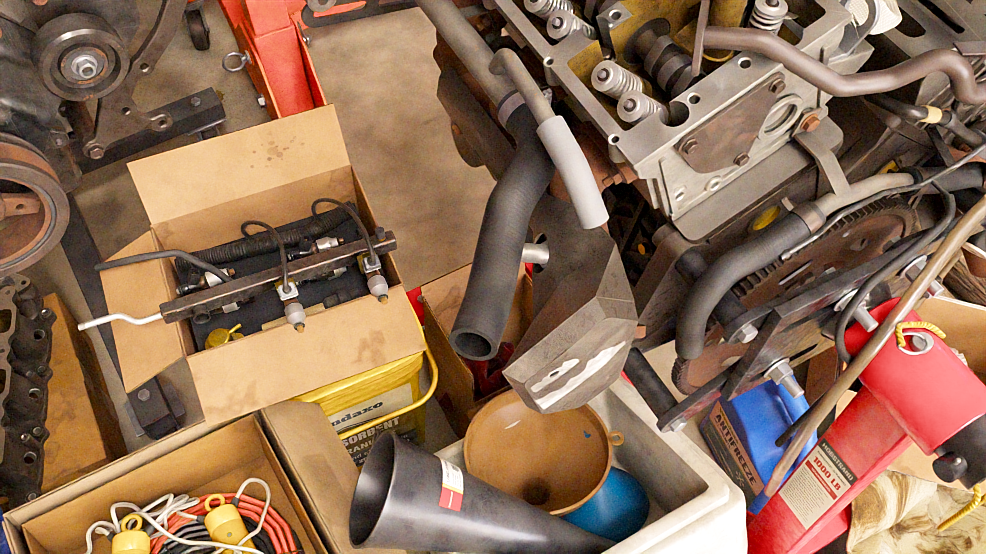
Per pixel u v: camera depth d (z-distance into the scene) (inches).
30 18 32.79
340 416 52.20
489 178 75.17
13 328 55.22
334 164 49.20
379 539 38.91
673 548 41.51
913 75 26.70
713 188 30.73
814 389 59.98
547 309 28.68
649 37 29.69
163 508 45.40
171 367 65.44
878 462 34.26
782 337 30.71
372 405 52.96
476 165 39.51
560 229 30.14
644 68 29.94
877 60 31.00
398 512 38.56
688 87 28.48
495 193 27.38
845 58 28.90
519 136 28.82
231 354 43.17
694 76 28.18
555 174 30.62
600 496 49.32
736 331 29.22
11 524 41.30
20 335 56.07
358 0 36.14
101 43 32.96
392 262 46.25
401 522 38.76
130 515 42.87
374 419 54.82
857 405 33.86
